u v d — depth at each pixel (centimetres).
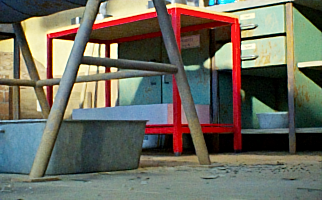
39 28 571.7
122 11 500.5
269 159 252.9
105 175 170.3
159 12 187.6
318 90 340.7
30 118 474.3
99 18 367.9
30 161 173.5
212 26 340.9
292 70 320.0
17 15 211.5
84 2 192.0
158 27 357.3
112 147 187.2
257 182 139.8
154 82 380.5
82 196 113.5
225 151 368.2
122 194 116.5
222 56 347.3
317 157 263.7
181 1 326.9
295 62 324.0
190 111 195.0
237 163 225.7
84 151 179.1
